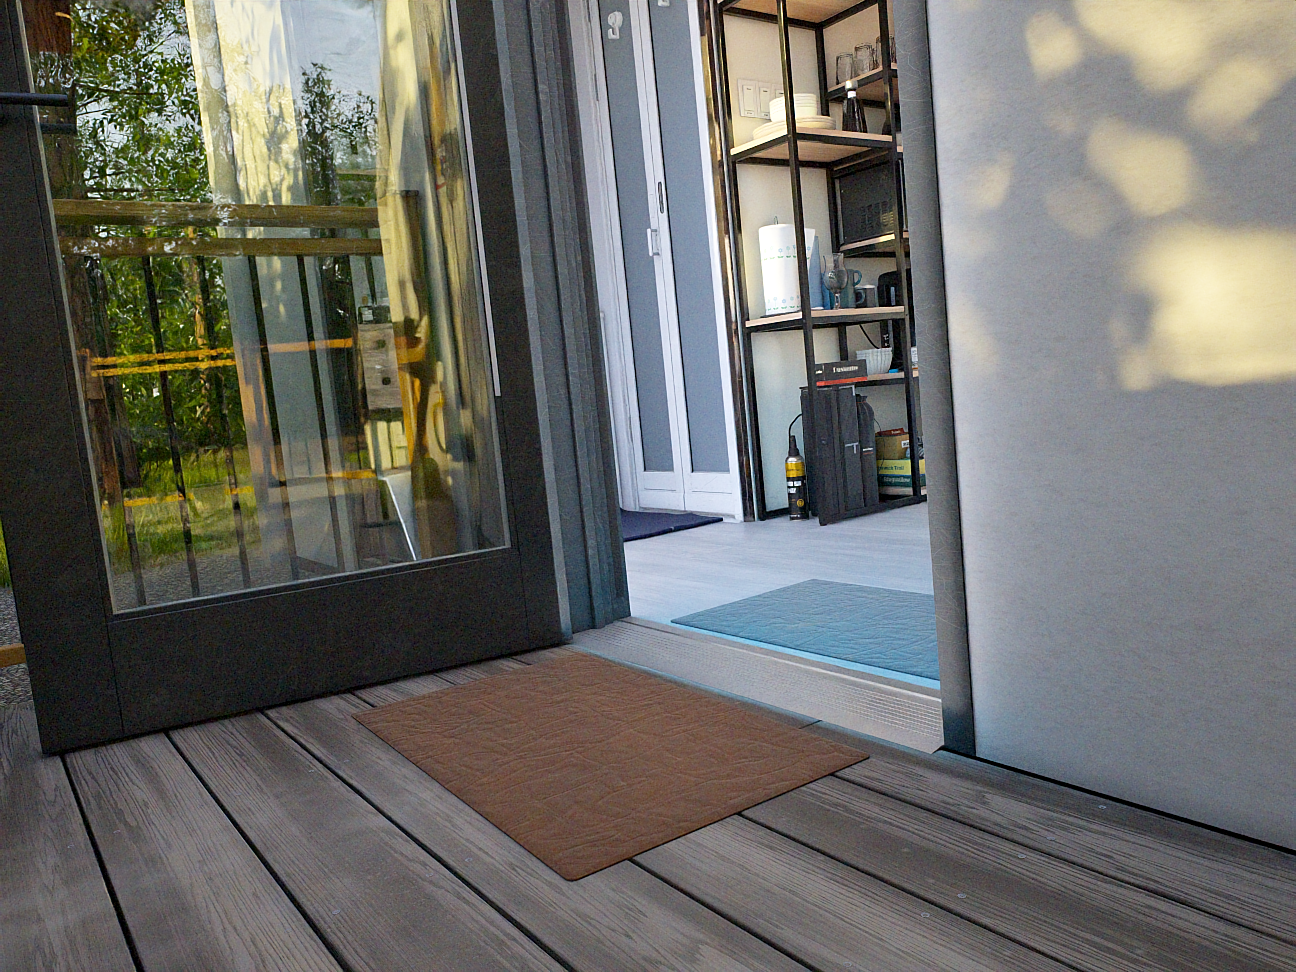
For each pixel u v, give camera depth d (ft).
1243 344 2.892
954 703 3.940
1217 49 2.837
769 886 3.069
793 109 9.495
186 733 5.212
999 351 3.557
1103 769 3.455
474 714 4.997
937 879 3.013
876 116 11.659
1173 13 2.920
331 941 3.009
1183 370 3.041
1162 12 2.944
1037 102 3.305
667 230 11.147
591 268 6.535
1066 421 3.383
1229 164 2.854
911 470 10.761
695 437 11.322
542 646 6.274
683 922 2.914
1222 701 3.087
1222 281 2.914
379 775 4.333
